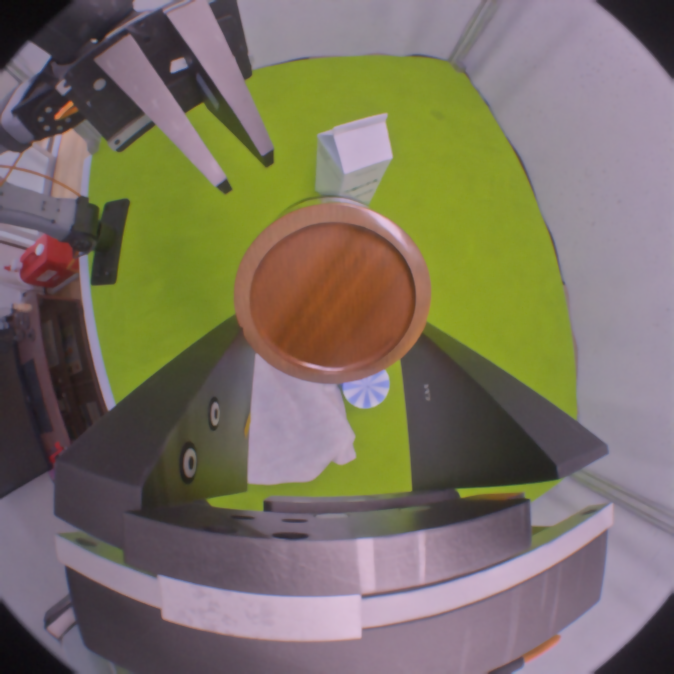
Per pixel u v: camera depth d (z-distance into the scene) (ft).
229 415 0.244
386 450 1.629
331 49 1.457
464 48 1.340
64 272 3.746
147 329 1.493
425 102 1.601
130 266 1.470
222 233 1.520
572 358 1.750
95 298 1.449
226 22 0.224
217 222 1.515
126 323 1.478
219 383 0.217
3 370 2.070
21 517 1.660
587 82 0.660
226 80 0.253
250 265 0.267
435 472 0.257
